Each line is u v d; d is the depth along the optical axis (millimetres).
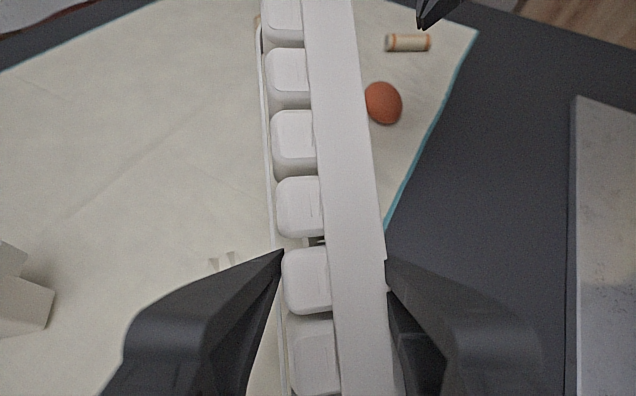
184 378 63
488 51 489
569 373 214
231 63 405
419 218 287
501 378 63
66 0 449
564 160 353
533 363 64
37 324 195
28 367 193
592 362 212
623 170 331
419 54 463
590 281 249
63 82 353
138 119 329
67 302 217
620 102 436
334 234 120
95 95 345
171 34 434
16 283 183
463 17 556
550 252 278
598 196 305
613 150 350
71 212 252
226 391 91
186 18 463
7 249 178
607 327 228
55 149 295
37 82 349
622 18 985
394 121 346
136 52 401
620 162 339
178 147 308
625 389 204
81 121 320
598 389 203
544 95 429
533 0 1064
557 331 237
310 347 115
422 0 136
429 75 431
